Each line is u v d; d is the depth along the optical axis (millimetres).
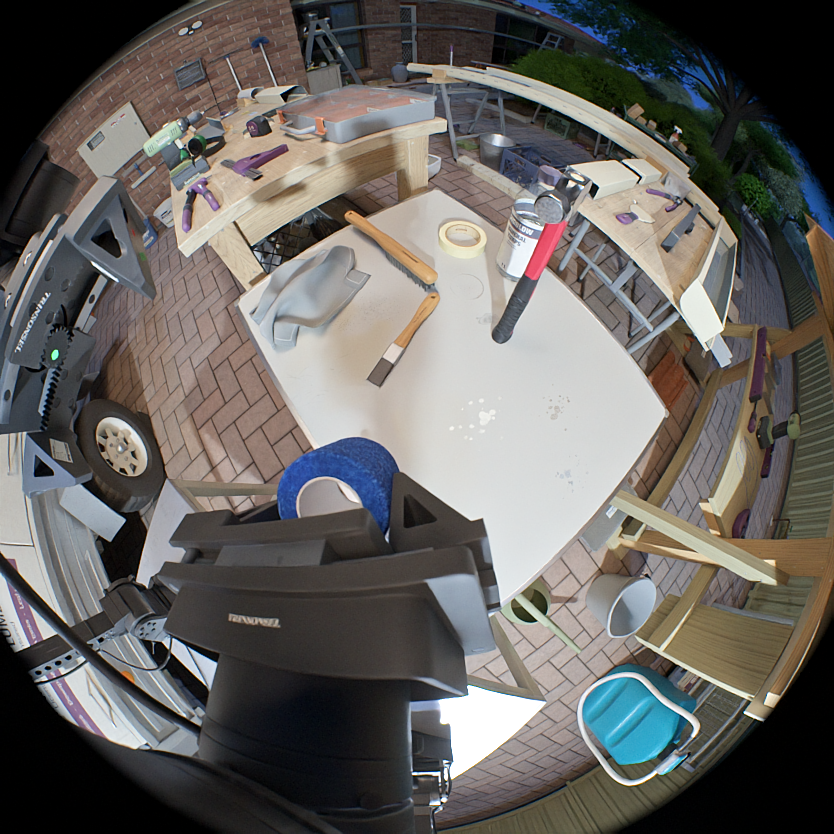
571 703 766
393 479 119
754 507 935
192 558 72
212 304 1364
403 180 668
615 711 529
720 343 417
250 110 665
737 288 500
